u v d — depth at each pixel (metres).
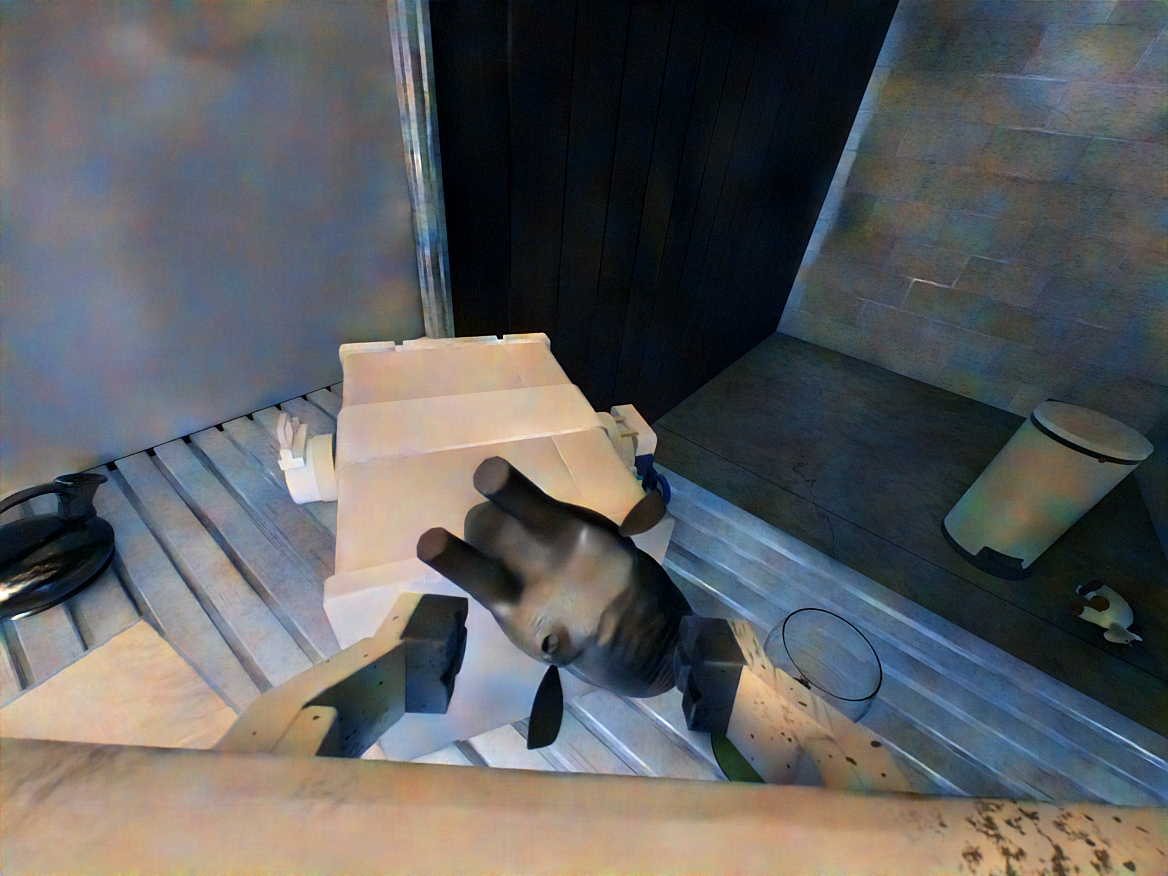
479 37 0.795
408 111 0.680
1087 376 2.561
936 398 2.889
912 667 0.485
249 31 0.522
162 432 0.625
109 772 0.051
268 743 0.064
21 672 0.402
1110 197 2.247
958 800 0.060
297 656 0.426
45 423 0.531
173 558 0.507
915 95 2.516
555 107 0.986
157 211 0.527
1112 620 1.563
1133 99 2.087
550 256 1.180
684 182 1.531
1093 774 0.419
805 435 2.379
